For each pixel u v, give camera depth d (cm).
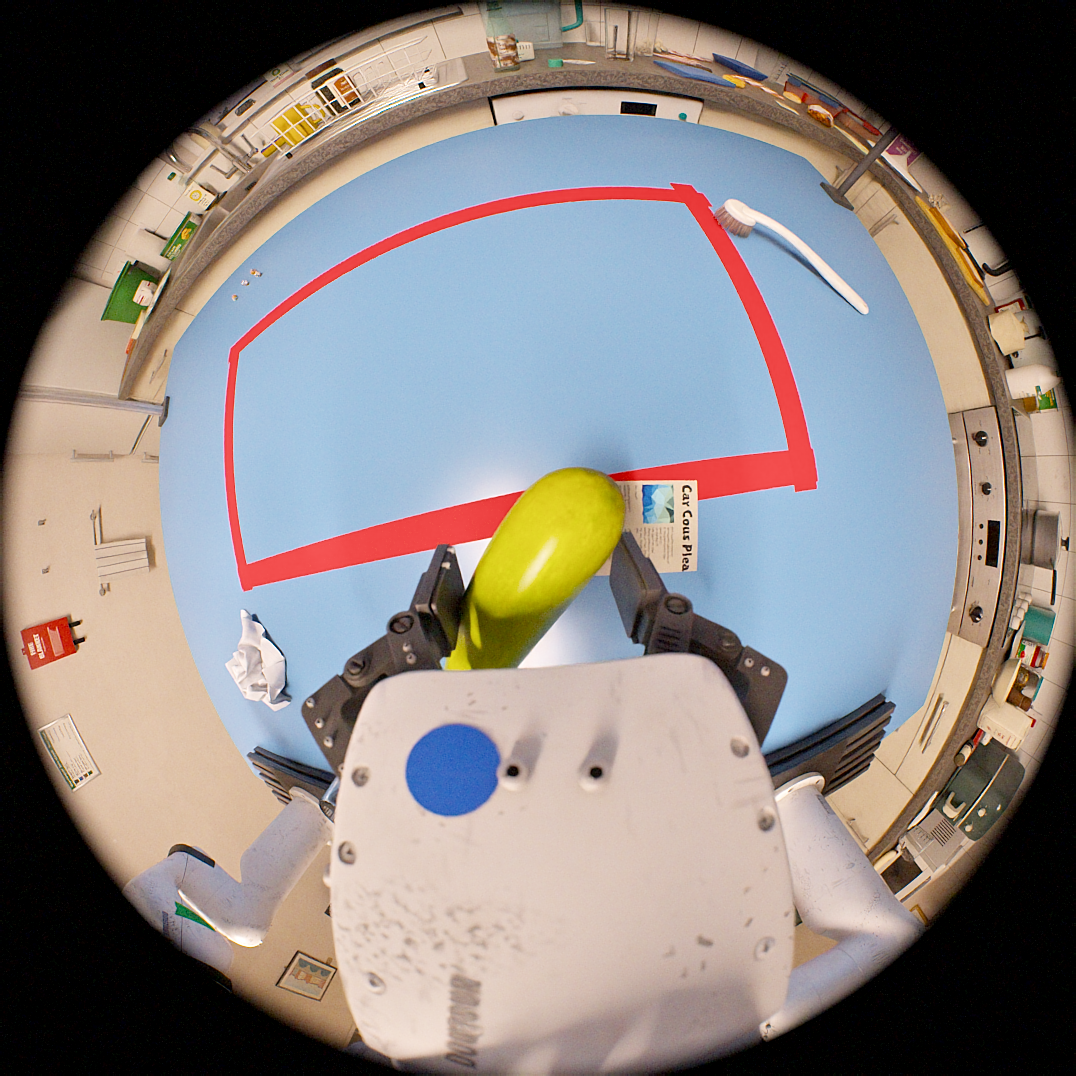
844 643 22.5
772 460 21.5
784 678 7.0
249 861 11.8
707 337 20.6
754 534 22.5
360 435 24.8
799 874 10.1
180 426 28.4
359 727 5.3
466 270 21.6
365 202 20.4
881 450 19.2
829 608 22.4
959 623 24.0
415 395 23.8
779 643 23.4
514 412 23.3
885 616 21.4
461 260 21.5
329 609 27.6
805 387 19.9
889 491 19.7
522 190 19.3
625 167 17.2
